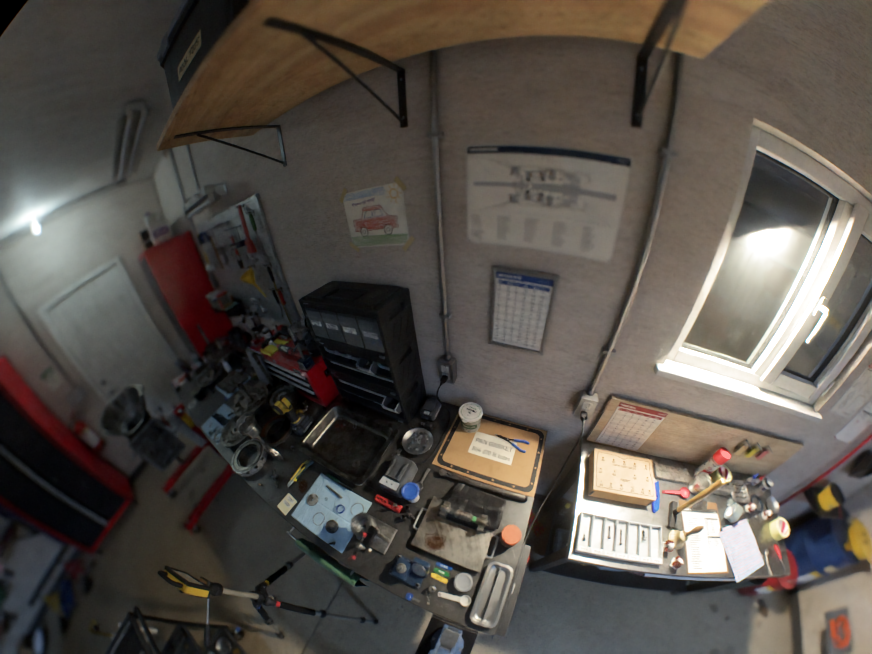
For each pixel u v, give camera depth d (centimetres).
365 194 70.0
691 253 47.5
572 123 40.5
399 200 68.3
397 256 82.6
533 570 122.3
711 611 79.9
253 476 88.1
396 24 21.5
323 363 115.3
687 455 86.5
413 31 24.4
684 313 57.6
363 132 55.6
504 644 93.7
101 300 87.5
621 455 90.2
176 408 125.4
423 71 40.1
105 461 95.0
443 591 62.8
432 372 116.1
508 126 45.9
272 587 104.8
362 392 117.7
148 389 150.6
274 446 101.9
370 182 66.8
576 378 88.1
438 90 43.3
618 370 78.9
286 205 82.1
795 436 56.1
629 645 81.3
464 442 108.3
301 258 99.5
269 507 149.2
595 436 100.6
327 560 70.8
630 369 76.7
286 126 57.4
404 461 93.2
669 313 59.9
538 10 17.6
